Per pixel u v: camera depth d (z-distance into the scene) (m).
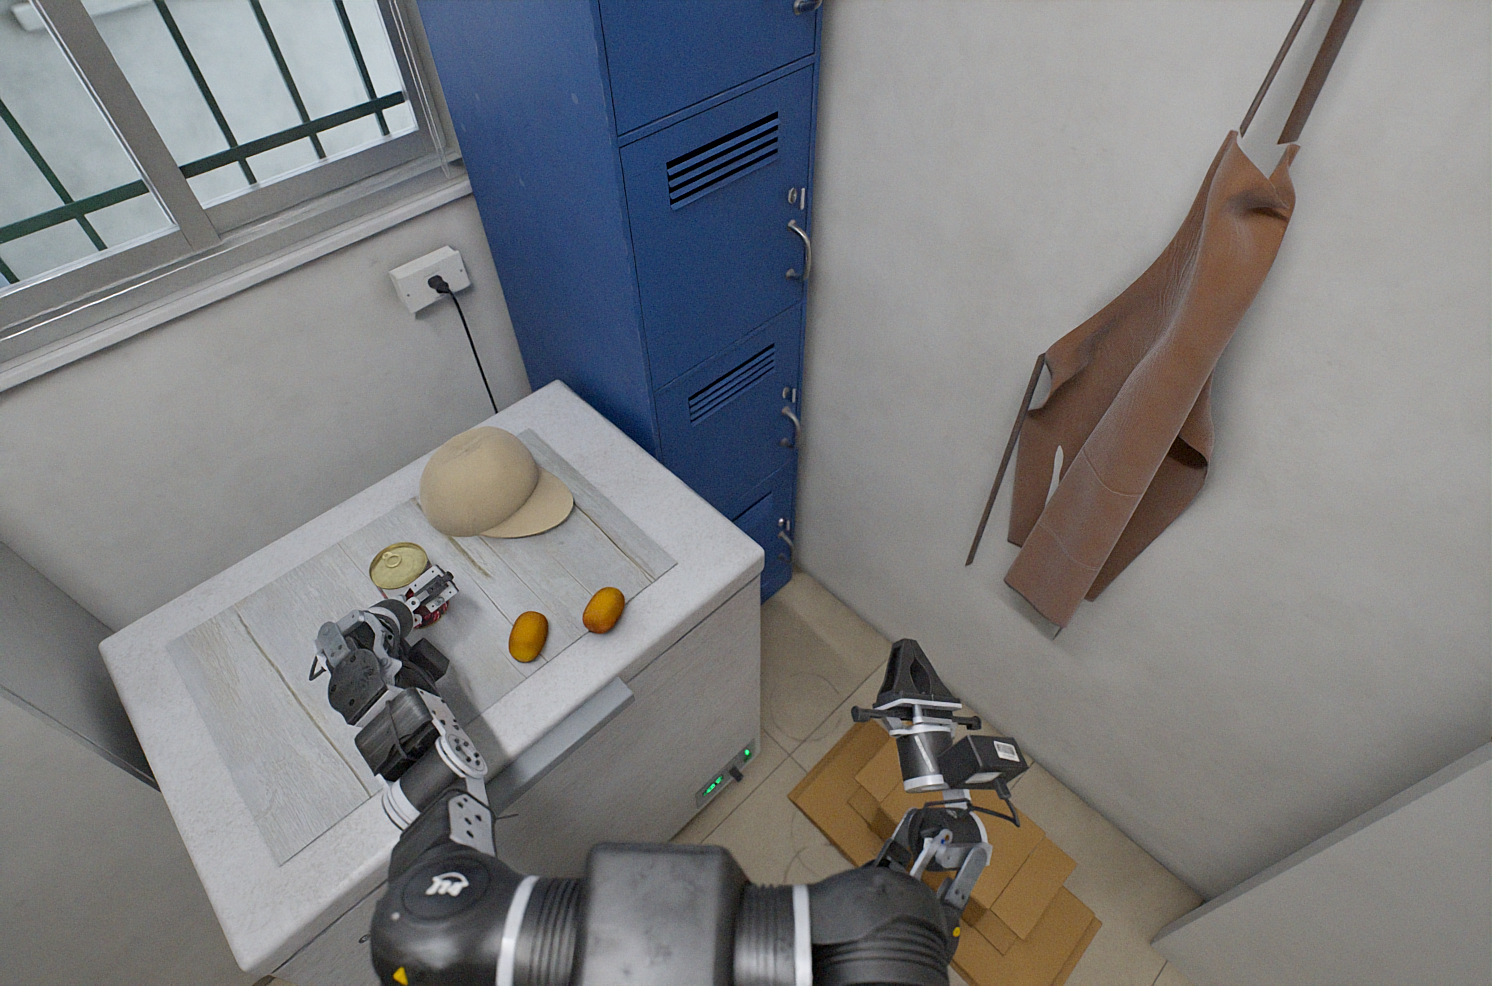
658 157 1.027
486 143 1.217
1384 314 0.827
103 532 1.256
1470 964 0.994
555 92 0.990
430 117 1.322
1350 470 0.938
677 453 1.434
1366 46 0.723
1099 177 0.972
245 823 0.944
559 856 1.291
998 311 1.199
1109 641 1.412
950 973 1.543
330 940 0.939
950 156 1.114
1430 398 0.837
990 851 0.740
